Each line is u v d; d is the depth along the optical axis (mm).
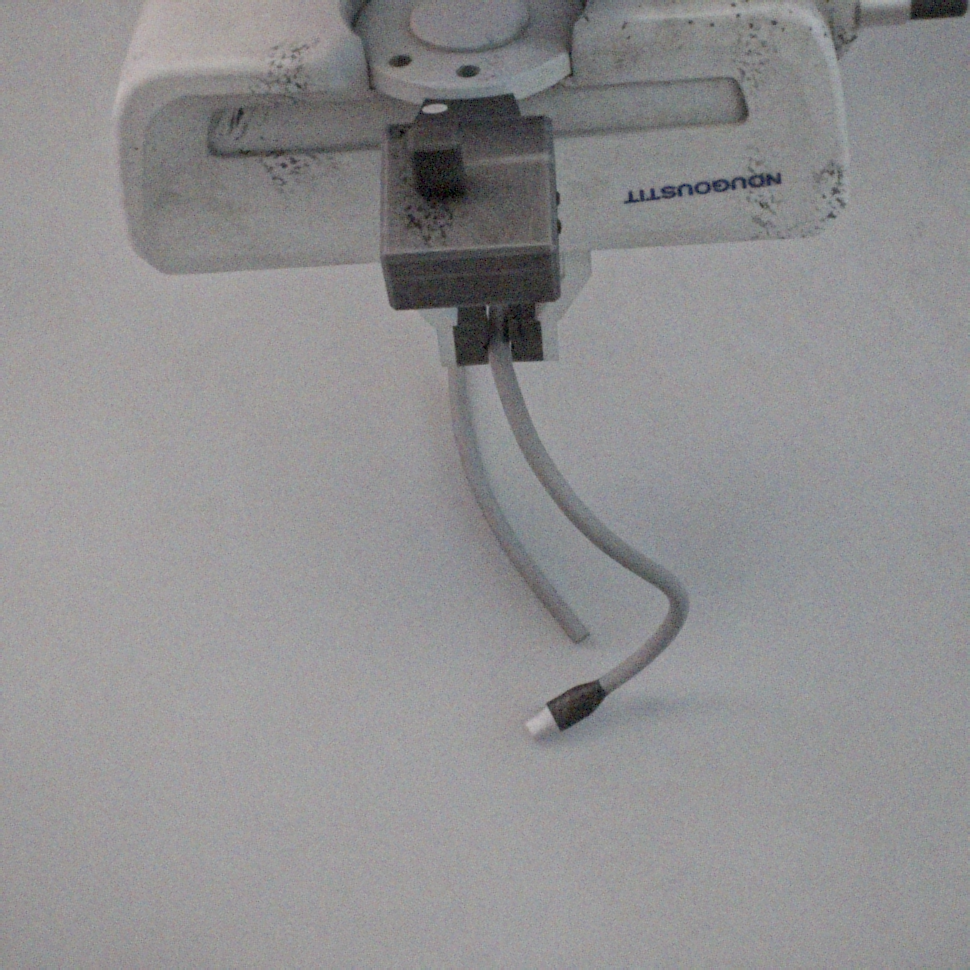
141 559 715
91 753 696
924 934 662
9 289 749
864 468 710
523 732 689
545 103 515
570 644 697
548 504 713
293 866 680
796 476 710
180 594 711
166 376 735
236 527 717
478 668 697
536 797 682
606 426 720
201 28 507
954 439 711
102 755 695
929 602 694
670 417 719
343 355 734
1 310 747
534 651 697
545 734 681
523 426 566
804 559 701
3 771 696
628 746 686
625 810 679
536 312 574
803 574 700
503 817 681
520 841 678
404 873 677
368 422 726
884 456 710
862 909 665
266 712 696
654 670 693
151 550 716
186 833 686
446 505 715
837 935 663
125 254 751
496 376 572
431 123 477
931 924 662
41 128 768
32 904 682
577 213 535
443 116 485
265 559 713
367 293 740
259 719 696
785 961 662
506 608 702
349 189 530
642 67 504
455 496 715
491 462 718
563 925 669
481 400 725
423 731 691
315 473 721
